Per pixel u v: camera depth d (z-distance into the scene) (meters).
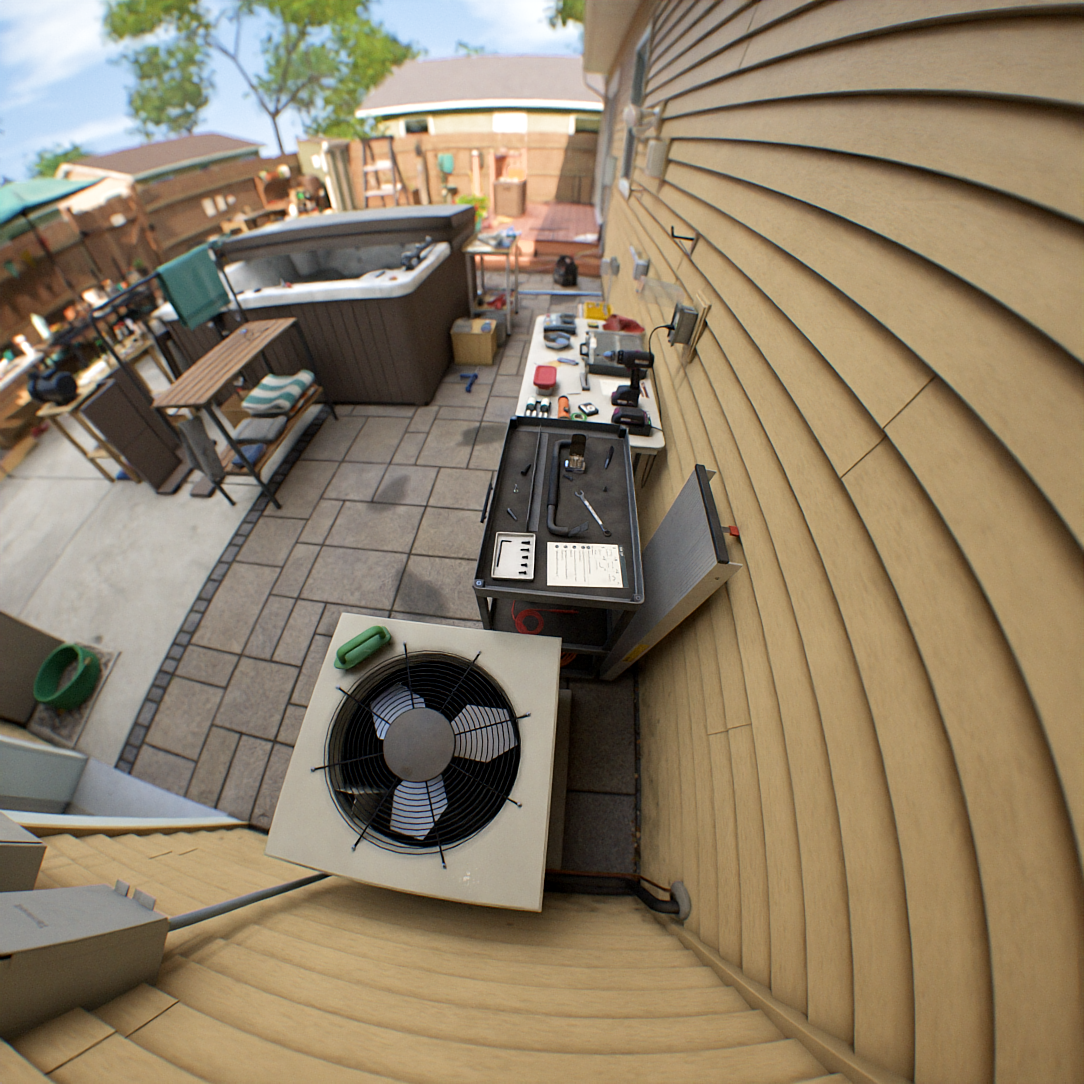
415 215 2.404
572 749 1.429
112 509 2.125
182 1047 0.206
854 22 0.291
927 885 0.263
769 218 0.675
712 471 0.917
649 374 1.782
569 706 1.481
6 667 1.185
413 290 2.070
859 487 0.470
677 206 1.341
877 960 0.281
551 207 6.252
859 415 0.477
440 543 1.998
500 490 1.138
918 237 0.323
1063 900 0.138
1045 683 0.206
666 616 0.992
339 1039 0.302
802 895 0.445
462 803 1.238
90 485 2.274
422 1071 0.279
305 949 0.494
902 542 0.393
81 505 2.151
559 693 1.511
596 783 1.356
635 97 2.414
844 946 0.337
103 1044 0.158
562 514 1.088
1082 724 0.169
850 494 0.485
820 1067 0.253
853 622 0.462
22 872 0.281
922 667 0.351
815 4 0.354
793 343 0.637
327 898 0.750
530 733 0.827
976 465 0.296
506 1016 0.407
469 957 0.585
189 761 1.308
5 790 0.847
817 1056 0.269
